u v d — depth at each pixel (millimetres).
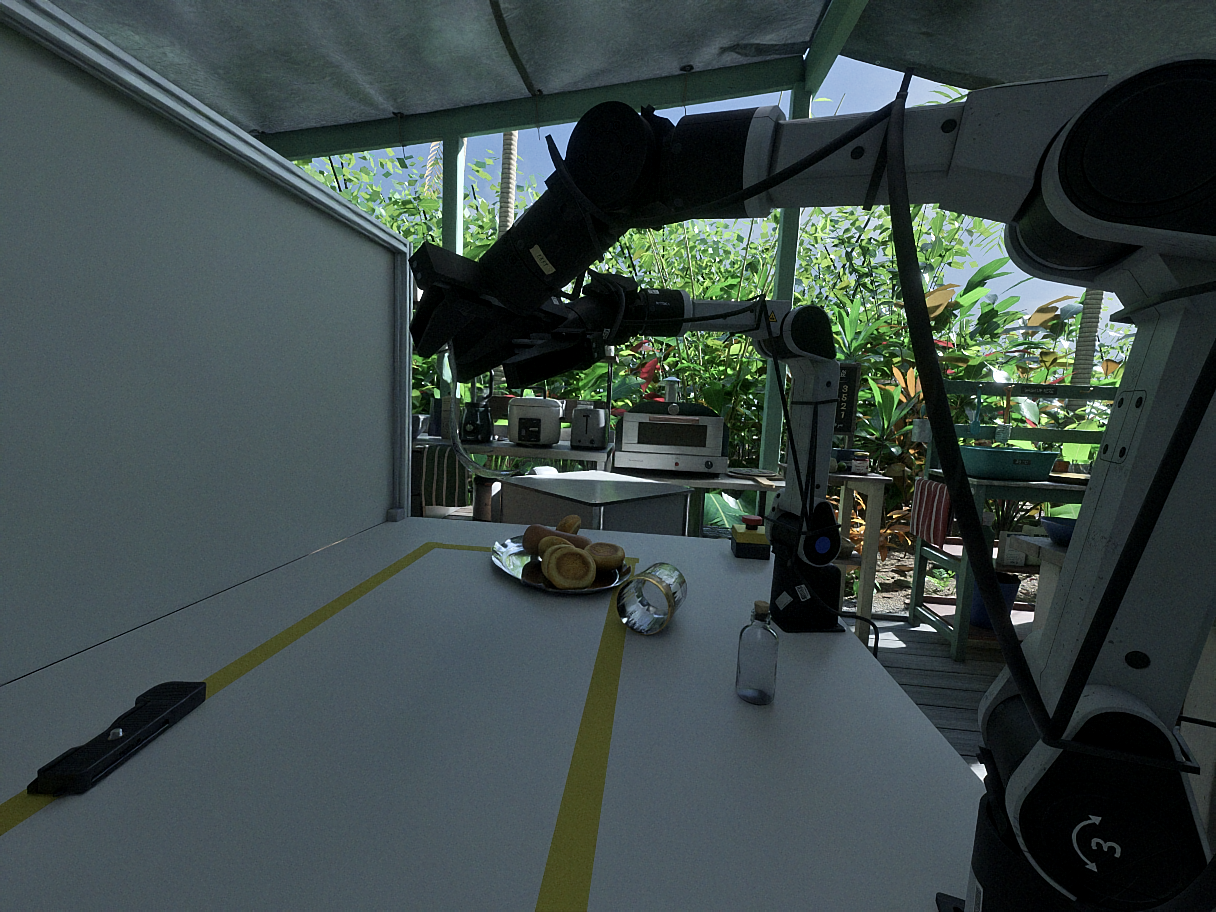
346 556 929
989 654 2515
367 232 1035
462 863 334
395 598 751
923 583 2772
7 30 485
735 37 2465
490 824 365
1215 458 214
